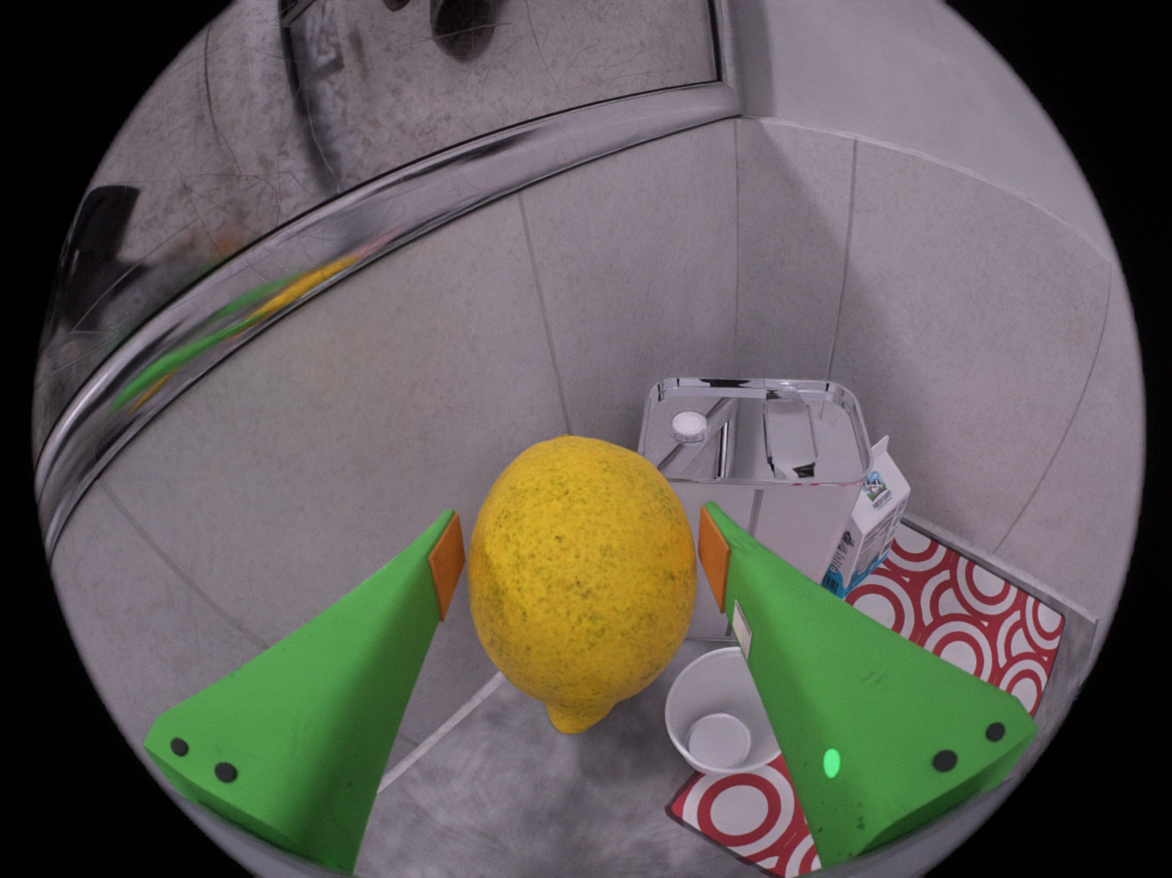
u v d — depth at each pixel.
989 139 0.183
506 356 0.236
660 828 0.251
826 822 0.054
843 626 0.084
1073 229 0.160
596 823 0.260
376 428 0.195
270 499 0.166
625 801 0.270
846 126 0.254
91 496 0.101
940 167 0.219
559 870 0.234
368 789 0.067
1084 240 0.155
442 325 0.201
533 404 0.263
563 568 0.135
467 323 0.210
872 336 0.330
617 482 0.150
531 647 0.133
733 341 0.425
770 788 0.257
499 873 0.233
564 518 0.141
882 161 0.246
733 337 0.422
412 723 0.289
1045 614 0.277
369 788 0.068
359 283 0.164
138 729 0.116
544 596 0.133
